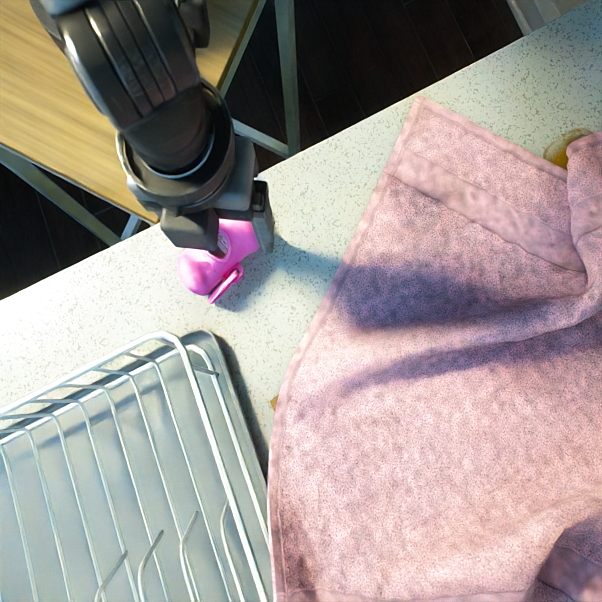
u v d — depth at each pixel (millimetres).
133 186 313
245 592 416
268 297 461
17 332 462
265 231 393
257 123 1484
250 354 452
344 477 424
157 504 430
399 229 464
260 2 703
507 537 379
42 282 470
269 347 453
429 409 432
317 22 1536
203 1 309
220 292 436
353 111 1481
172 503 410
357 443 428
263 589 317
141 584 339
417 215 466
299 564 407
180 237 320
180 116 244
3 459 441
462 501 418
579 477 419
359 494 421
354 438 429
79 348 458
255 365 450
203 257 426
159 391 447
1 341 461
